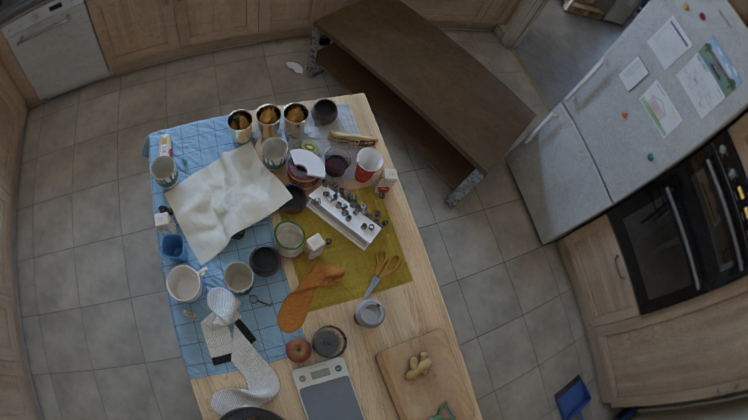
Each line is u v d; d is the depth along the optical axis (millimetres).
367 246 1141
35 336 1348
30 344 1318
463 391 1001
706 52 798
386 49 1905
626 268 1581
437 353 1036
